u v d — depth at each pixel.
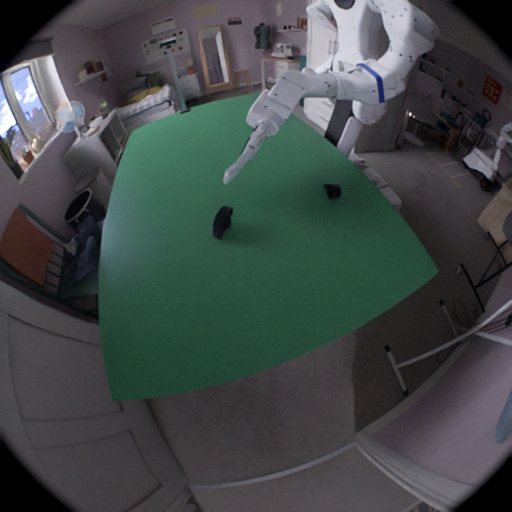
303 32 1.608
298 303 0.358
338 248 0.408
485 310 0.826
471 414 0.243
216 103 0.891
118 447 0.392
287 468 0.611
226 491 0.521
